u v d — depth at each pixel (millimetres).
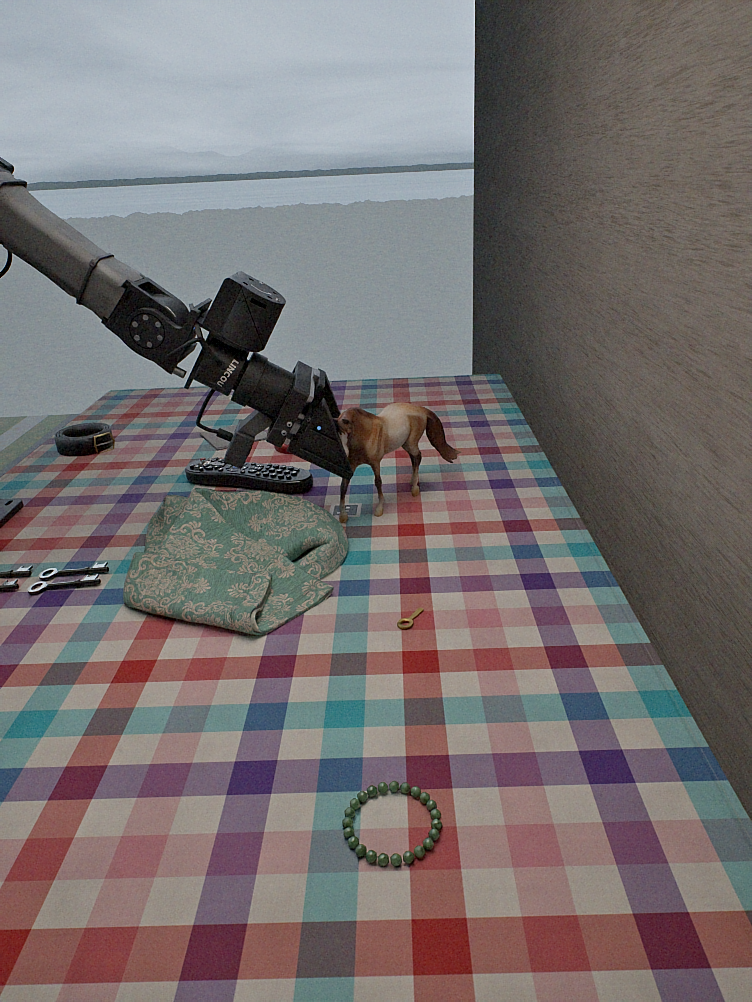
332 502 955
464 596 732
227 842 473
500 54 1713
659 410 819
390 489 986
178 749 553
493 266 1959
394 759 534
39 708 603
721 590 684
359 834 475
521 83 1489
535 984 383
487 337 2129
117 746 559
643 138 831
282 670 635
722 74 638
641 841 460
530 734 551
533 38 1363
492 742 545
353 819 486
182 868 457
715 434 682
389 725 566
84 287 743
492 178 1911
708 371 691
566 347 1220
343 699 597
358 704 590
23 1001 387
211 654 661
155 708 597
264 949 407
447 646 657
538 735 549
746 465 626
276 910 428
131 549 858
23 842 481
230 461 830
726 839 459
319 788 512
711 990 376
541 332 1406
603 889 431
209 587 728
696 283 709
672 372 777
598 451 1062
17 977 399
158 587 725
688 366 736
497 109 1788
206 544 792
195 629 699
